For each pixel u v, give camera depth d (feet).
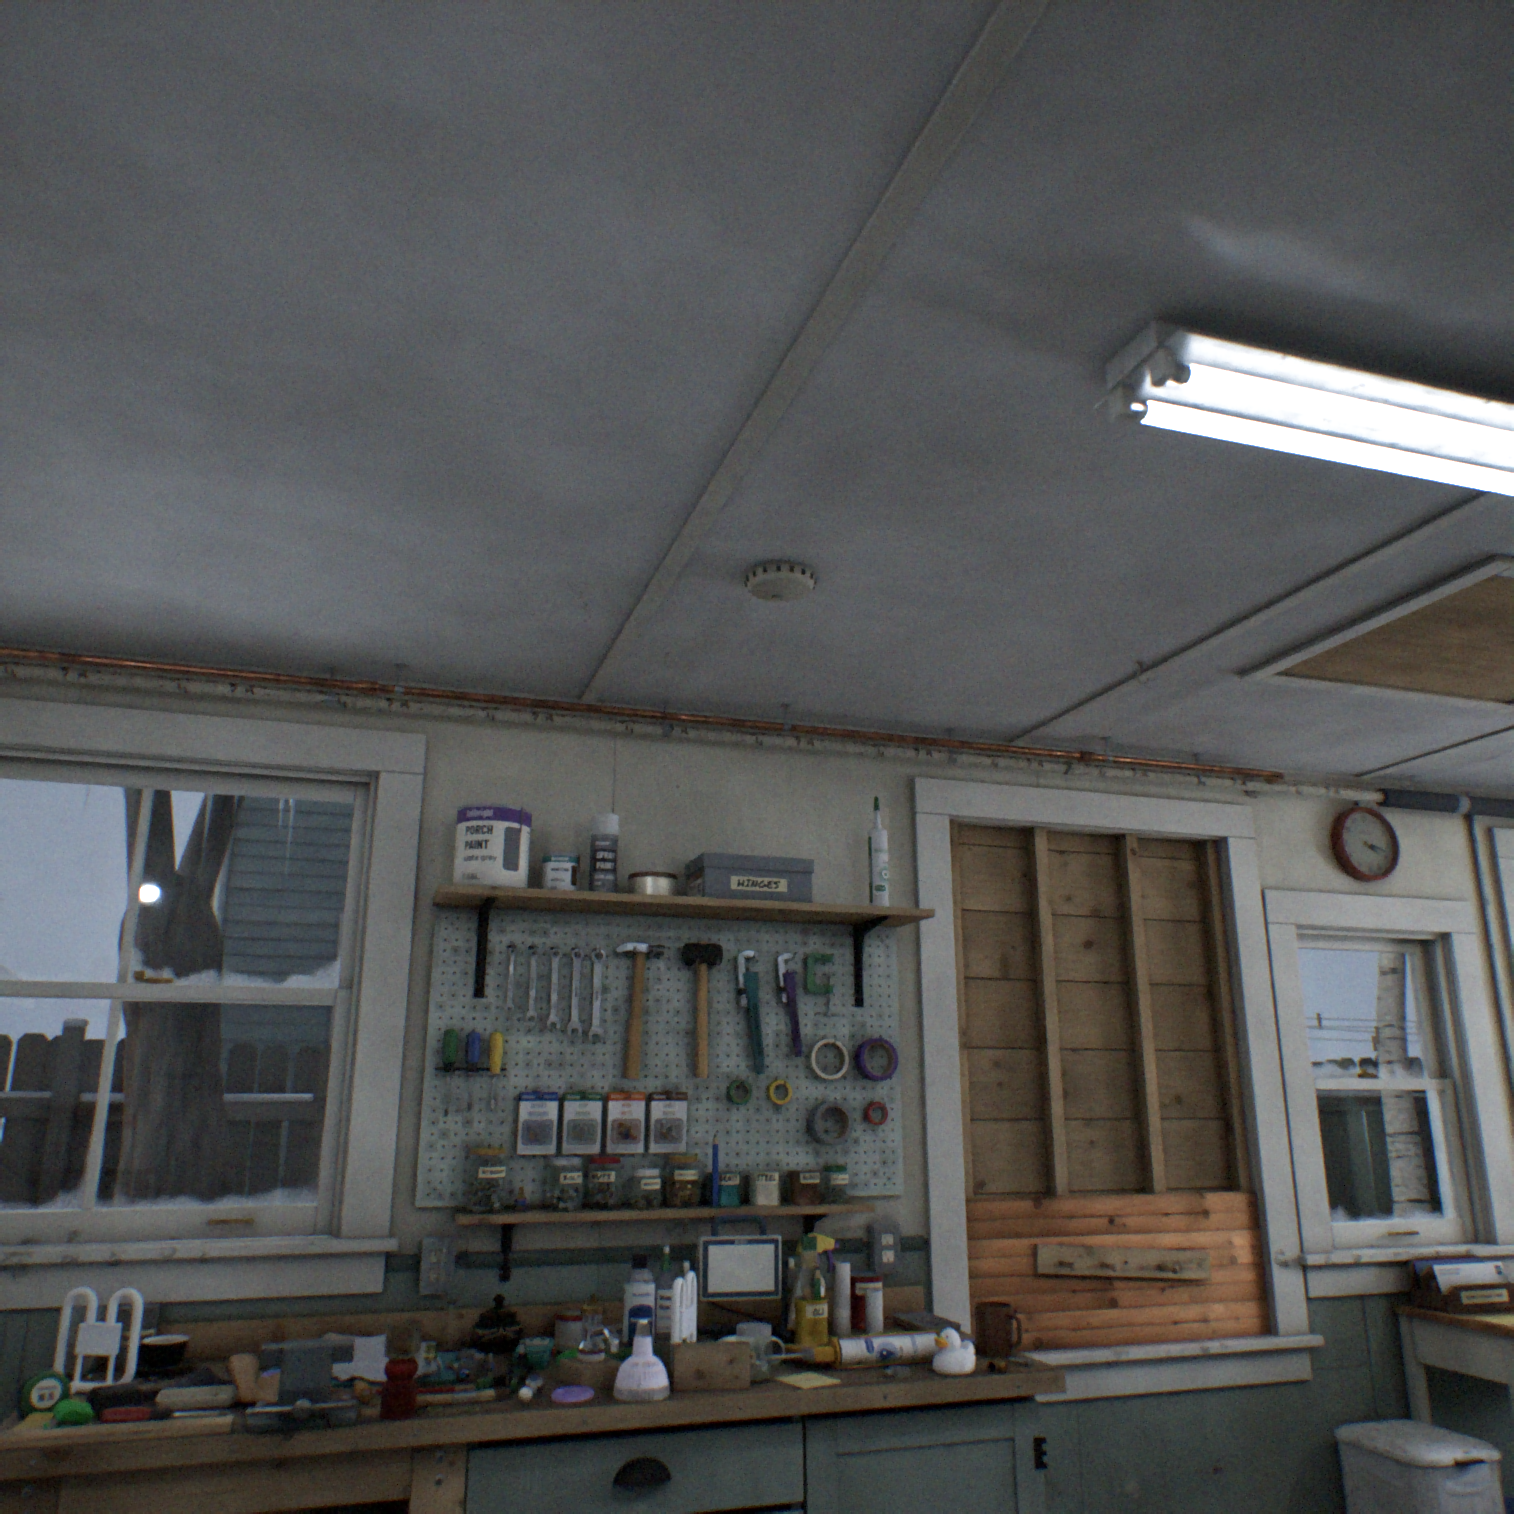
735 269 4.817
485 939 9.332
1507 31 3.735
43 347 5.326
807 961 10.016
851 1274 9.504
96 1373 7.633
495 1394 6.997
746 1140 9.578
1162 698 10.029
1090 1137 10.818
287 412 5.832
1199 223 4.560
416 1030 9.091
